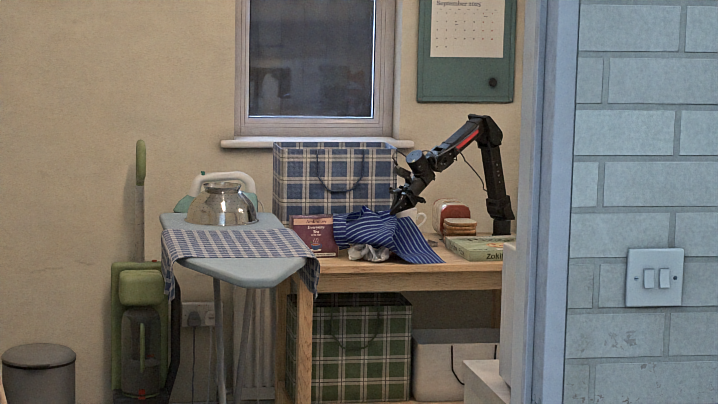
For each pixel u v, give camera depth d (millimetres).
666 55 2254
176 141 5520
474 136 5248
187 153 5534
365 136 5770
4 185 5430
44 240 5484
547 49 2265
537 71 2275
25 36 5368
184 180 5546
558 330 2288
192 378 5534
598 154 2257
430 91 5656
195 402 5672
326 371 5200
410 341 5245
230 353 5673
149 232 5550
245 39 5635
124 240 5538
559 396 2304
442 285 5062
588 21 2224
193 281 5607
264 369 5611
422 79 5644
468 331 5480
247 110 5683
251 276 4121
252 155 5579
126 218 5527
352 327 5194
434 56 5638
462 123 5709
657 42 2248
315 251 5054
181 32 5466
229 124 5547
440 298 5794
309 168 5228
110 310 5566
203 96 5514
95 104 5447
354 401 5234
